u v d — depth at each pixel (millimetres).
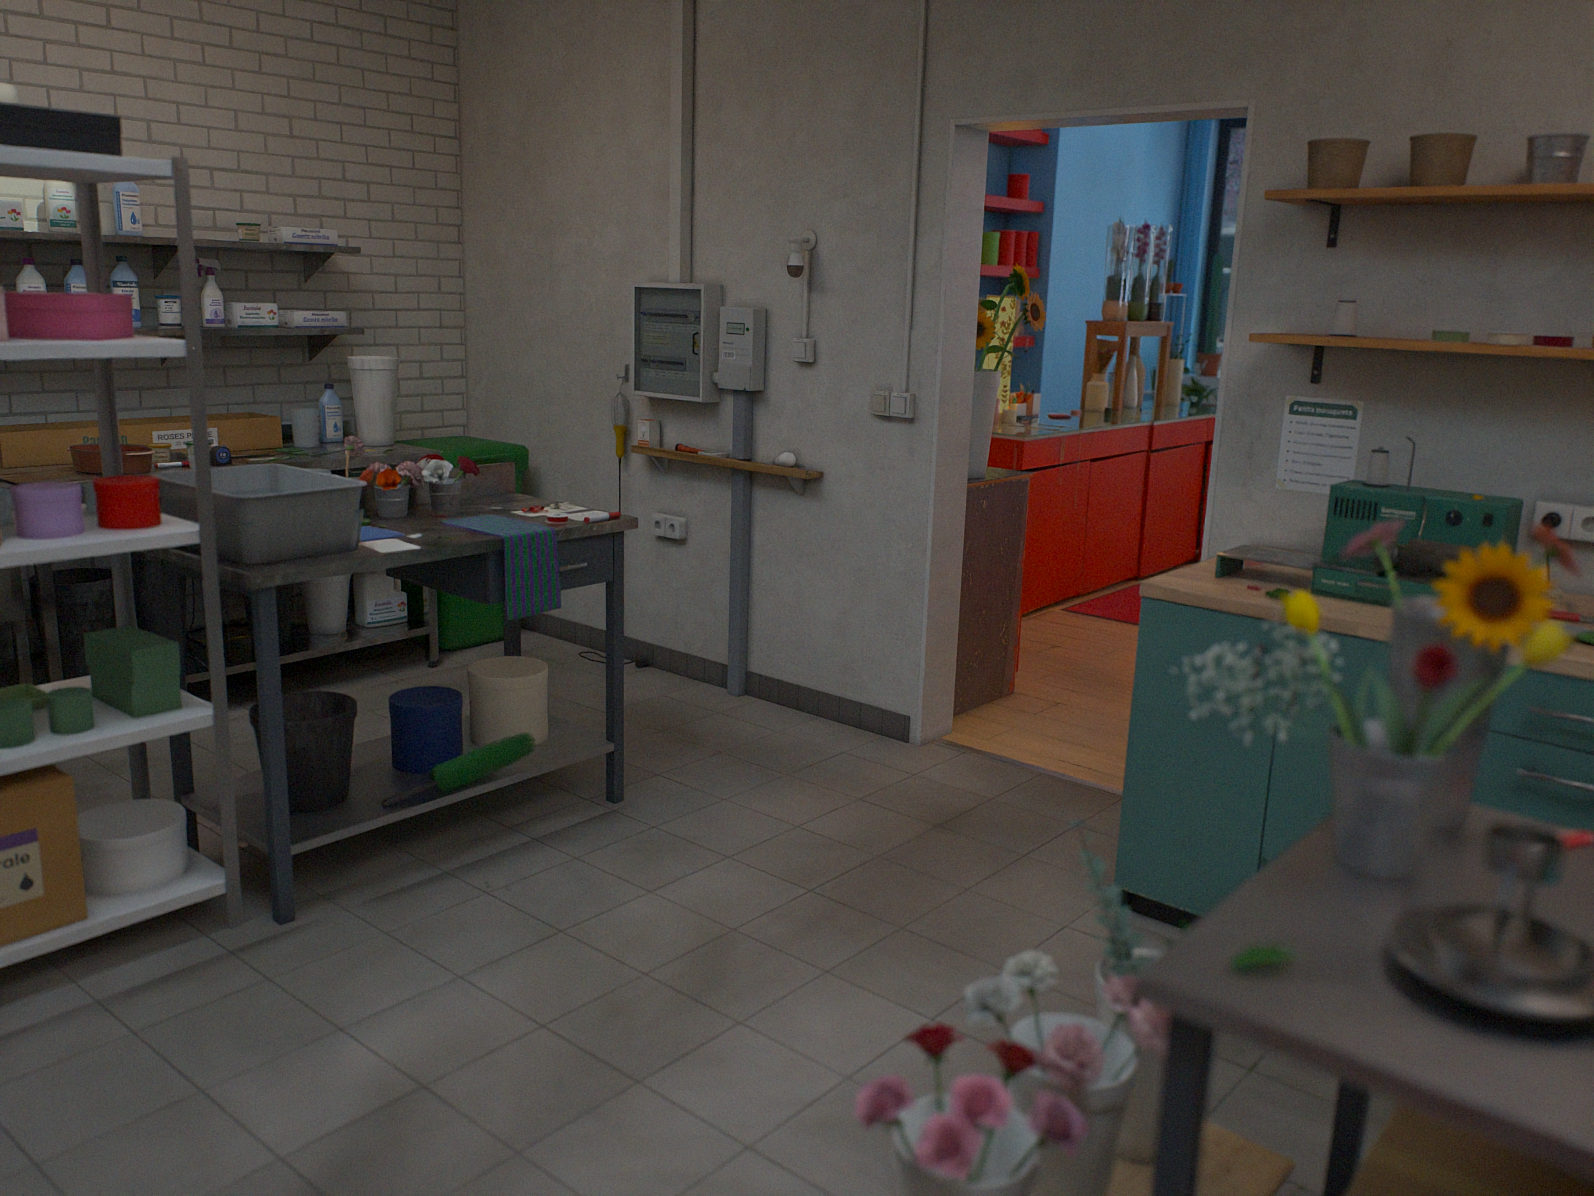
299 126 5255
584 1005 2937
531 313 5683
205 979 2990
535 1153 2432
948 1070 2733
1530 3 3125
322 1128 2483
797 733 4762
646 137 5074
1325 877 1647
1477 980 1343
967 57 4120
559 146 5402
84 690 2952
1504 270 3248
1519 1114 1175
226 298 5150
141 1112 2513
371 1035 2791
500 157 5655
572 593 5800
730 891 3506
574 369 5558
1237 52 3583
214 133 5006
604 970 3085
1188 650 3182
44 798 2861
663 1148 2458
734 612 5097
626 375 5350
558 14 5284
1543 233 3182
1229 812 3179
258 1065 2675
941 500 4500
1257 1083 2722
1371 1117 2621
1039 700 5240
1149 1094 2166
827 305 4631
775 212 4718
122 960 3060
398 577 3833
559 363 5615
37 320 2822
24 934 2879
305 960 3086
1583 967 1335
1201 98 3666
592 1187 2346
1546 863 1336
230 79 5019
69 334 2831
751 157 4750
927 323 4372
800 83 4556
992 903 3486
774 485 4926
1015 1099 1976
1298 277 3571
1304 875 1651
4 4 4407
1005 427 6708
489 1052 2745
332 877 3512
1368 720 1728
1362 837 1645
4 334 2680
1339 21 3404
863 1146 2482
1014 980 2053
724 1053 2767
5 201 4321
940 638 4648
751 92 4704
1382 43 3346
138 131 4799
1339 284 3505
